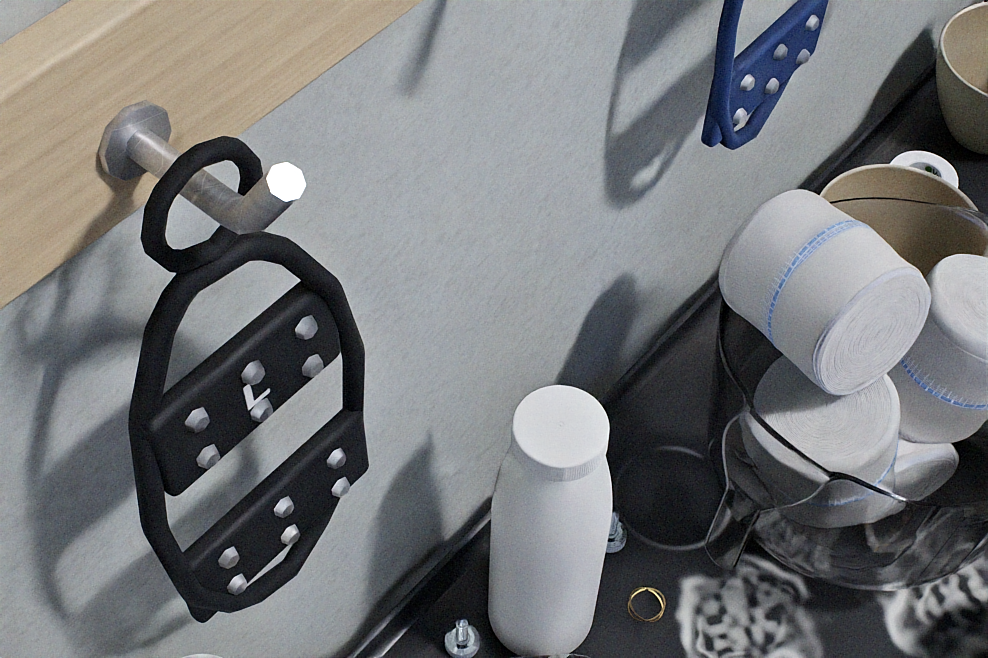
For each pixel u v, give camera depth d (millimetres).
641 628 716
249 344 386
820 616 721
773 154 822
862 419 633
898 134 931
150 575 508
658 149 670
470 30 470
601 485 588
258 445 517
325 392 536
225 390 387
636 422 792
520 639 685
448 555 723
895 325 613
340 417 466
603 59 565
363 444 482
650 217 715
